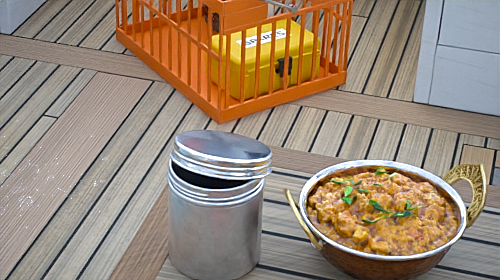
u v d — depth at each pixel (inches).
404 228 37.22
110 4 95.64
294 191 42.47
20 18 91.31
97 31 91.17
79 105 80.90
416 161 76.05
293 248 39.44
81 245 66.82
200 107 80.93
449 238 37.44
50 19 92.75
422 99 82.67
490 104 81.33
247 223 36.78
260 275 38.09
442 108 82.36
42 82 83.61
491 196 42.60
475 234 40.54
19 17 91.09
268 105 81.21
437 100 82.37
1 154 75.01
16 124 78.36
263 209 41.40
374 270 36.48
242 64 77.79
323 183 39.80
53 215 69.39
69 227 68.31
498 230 40.80
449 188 39.23
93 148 76.04
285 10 95.84
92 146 76.25
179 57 81.53
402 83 85.42
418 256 35.82
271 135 78.28
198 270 37.44
